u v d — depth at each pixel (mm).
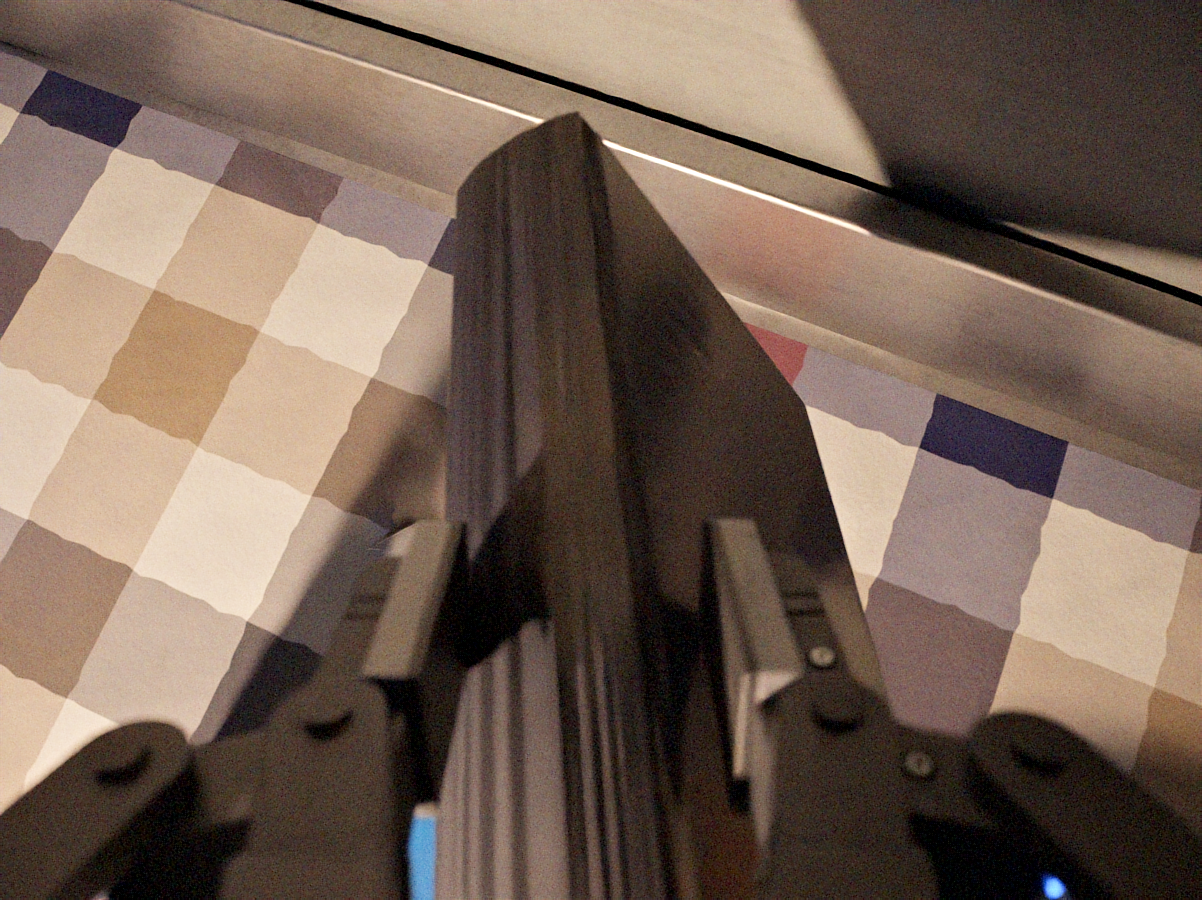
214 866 80
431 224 457
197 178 472
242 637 406
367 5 368
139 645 408
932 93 286
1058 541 400
